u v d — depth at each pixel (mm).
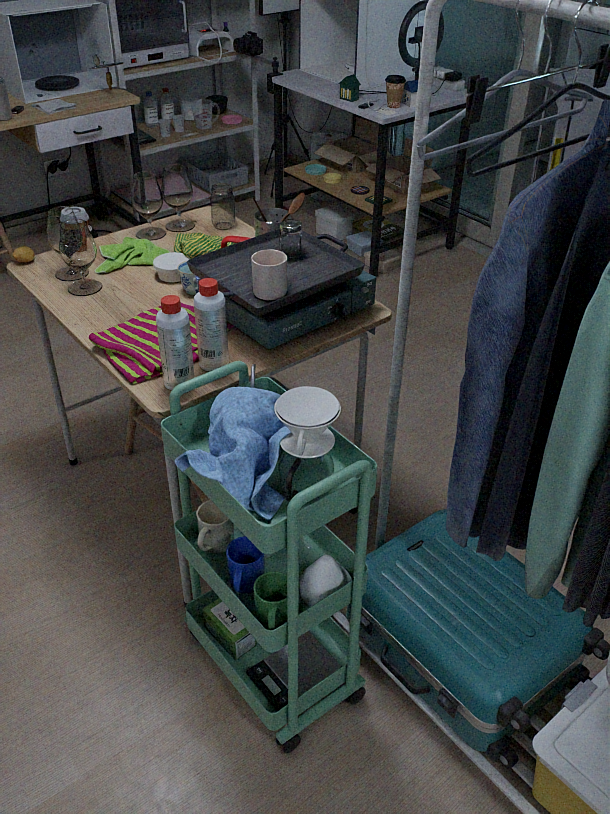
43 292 2027
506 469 1203
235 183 4173
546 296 1095
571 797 1501
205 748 1800
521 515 1314
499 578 1817
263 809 1691
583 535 1202
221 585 1627
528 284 1079
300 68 3686
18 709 1874
